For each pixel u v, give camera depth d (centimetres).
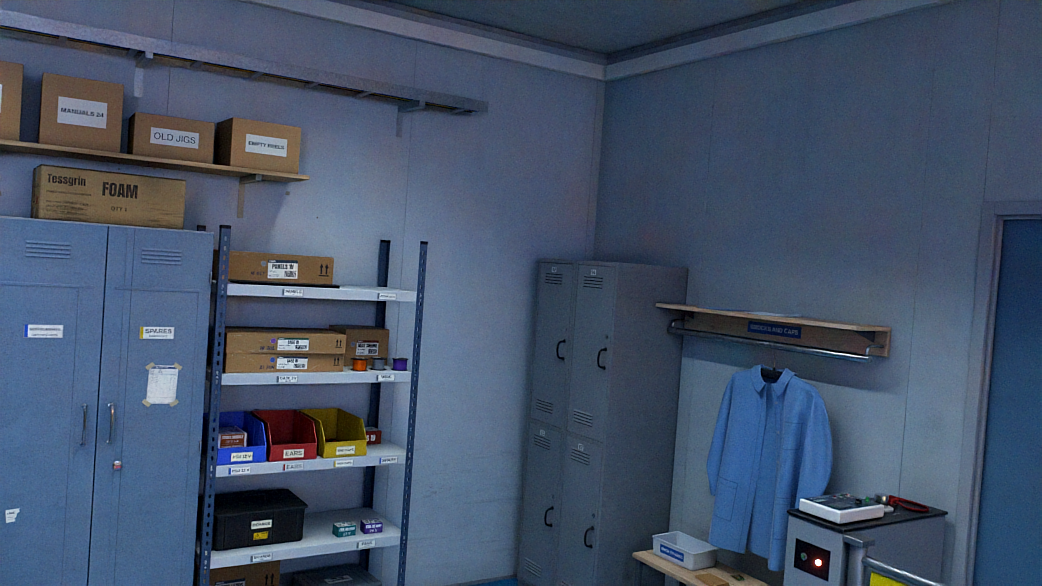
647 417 415.4
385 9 414.5
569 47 473.8
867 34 343.9
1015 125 292.7
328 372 361.9
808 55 368.3
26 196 338.0
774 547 347.6
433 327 438.9
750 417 369.1
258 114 384.8
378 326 418.9
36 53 336.9
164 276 324.2
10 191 335.0
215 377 334.8
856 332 326.3
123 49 343.2
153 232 321.2
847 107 350.3
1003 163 295.6
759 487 366.9
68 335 307.8
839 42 355.1
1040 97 286.2
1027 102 289.7
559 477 432.2
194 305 330.7
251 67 358.5
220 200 378.1
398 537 382.3
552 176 473.2
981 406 299.7
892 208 330.9
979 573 299.8
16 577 303.5
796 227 369.5
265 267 365.3
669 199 438.7
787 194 374.4
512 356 466.0
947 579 305.6
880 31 338.9
